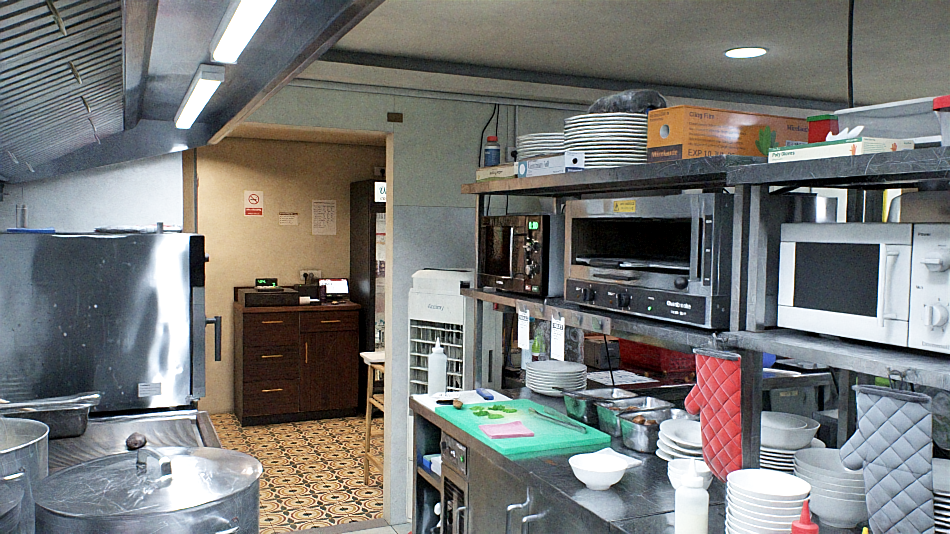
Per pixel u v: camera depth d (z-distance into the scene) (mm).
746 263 1895
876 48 3624
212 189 6262
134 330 2935
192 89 2485
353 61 3815
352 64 3689
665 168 2041
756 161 1878
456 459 2805
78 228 3392
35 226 3327
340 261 6721
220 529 1135
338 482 4723
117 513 1064
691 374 4030
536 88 4094
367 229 6198
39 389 2821
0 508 1081
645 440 2440
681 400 3881
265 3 1424
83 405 2485
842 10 3009
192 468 1232
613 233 2648
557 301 2708
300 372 6074
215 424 6050
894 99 5000
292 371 6048
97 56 1749
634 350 4311
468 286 3807
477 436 2599
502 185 2924
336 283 6481
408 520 3873
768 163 1717
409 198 3997
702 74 4246
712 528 1858
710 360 1829
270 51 2011
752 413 1858
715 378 1816
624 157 2632
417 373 3886
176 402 3011
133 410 3019
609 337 4983
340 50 3786
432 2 2953
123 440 2465
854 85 4533
